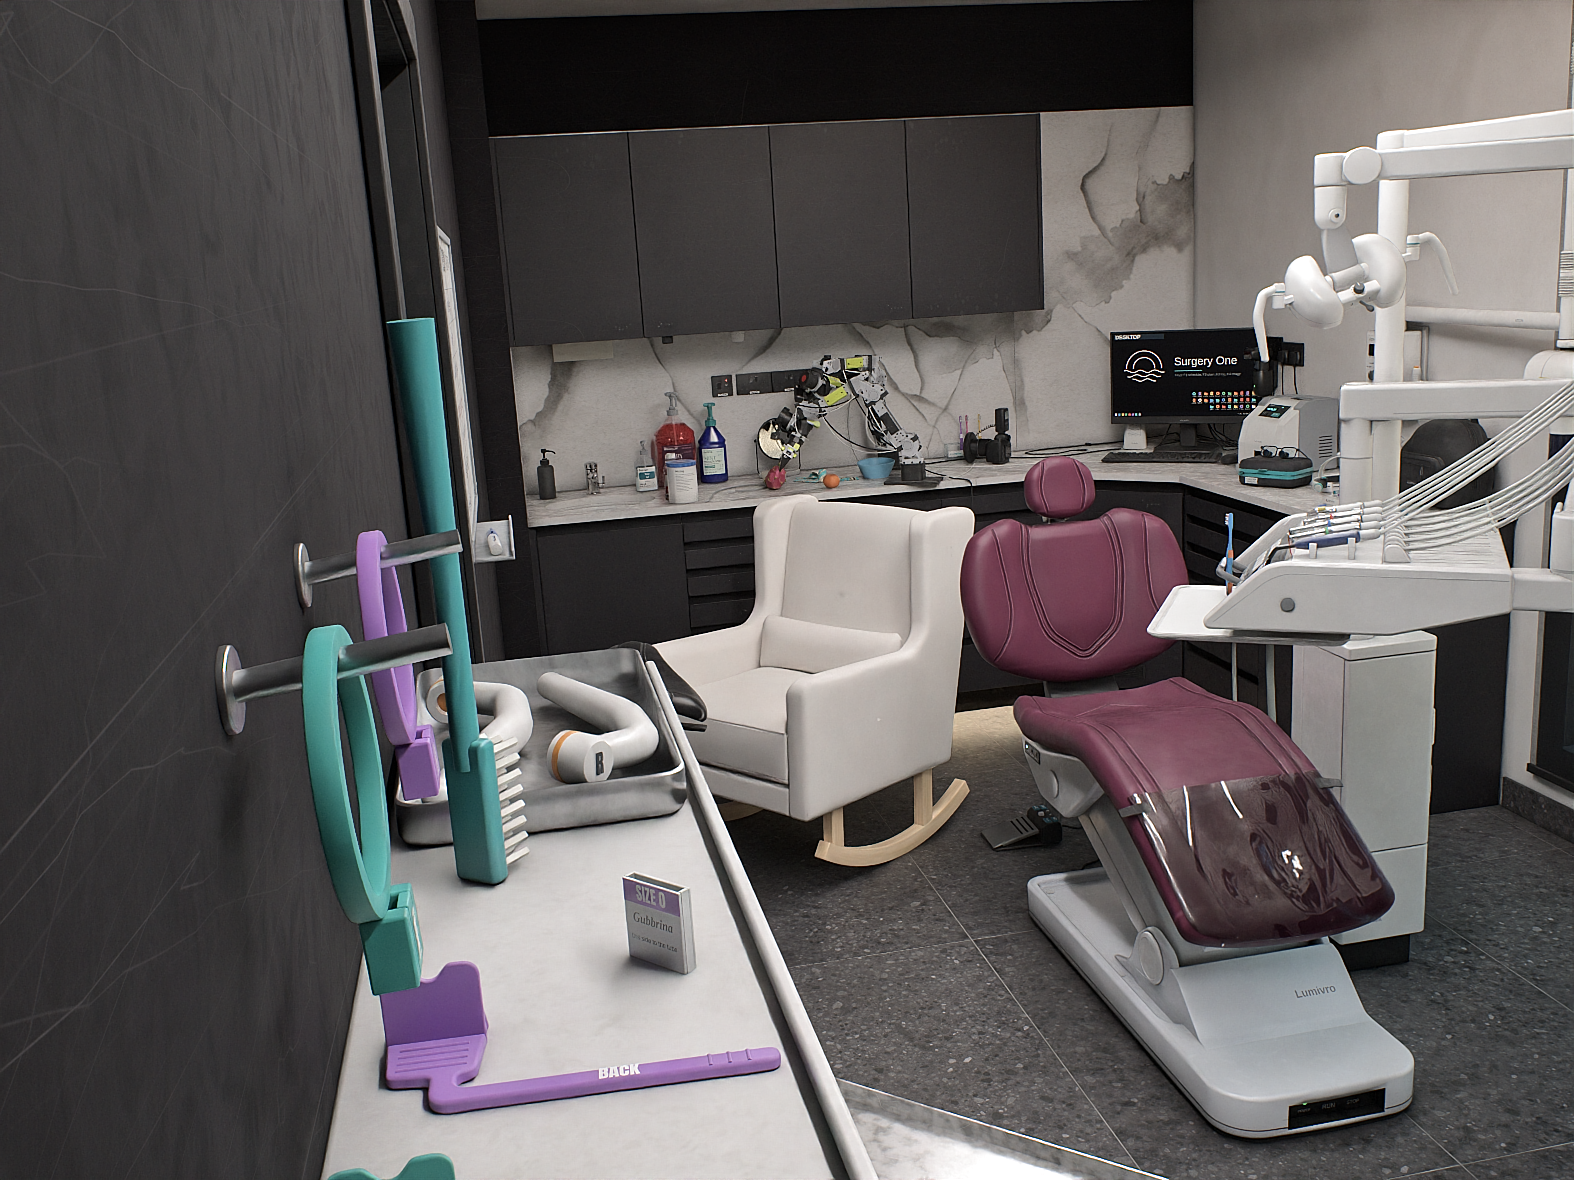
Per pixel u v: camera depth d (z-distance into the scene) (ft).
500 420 14.586
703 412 19.043
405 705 1.666
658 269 17.418
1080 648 13.141
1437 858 13.571
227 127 1.407
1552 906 12.480
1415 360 15.169
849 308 17.981
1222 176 18.958
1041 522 18.244
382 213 3.061
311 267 1.965
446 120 13.248
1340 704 11.053
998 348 19.666
